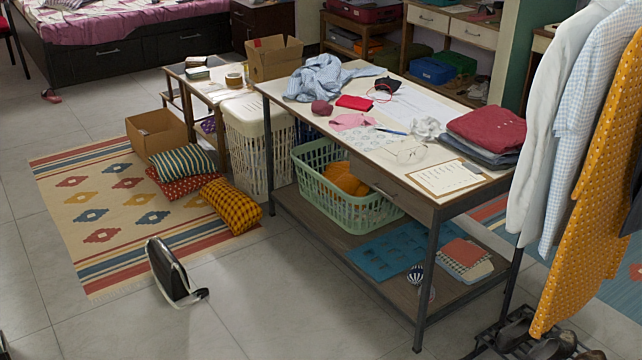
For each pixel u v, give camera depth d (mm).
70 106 4086
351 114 2178
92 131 3726
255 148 2773
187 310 2295
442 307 2315
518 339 1897
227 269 2519
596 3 1304
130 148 3509
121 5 4706
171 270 2245
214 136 3333
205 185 2945
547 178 1533
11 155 3436
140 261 2557
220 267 2531
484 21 3508
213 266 2536
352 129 2110
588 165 1301
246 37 4794
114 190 3082
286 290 2402
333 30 4940
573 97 1278
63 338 2155
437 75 4042
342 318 2261
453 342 2150
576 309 1707
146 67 4745
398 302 2116
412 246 2387
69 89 4373
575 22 1279
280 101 2343
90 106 4085
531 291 2397
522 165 1456
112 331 2190
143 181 3166
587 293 1691
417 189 1750
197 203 2974
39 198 3016
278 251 2632
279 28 4799
